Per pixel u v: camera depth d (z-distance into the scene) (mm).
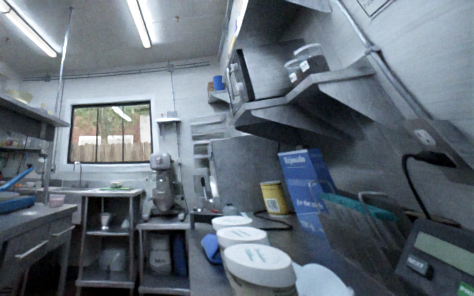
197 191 1290
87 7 2677
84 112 7103
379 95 641
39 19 2843
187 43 3442
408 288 354
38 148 3147
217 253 566
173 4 2683
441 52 493
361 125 738
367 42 663
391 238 474
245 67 1052
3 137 3486
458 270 323
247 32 1281
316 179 731
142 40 3164
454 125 498
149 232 2311
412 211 548
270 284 291
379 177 699
